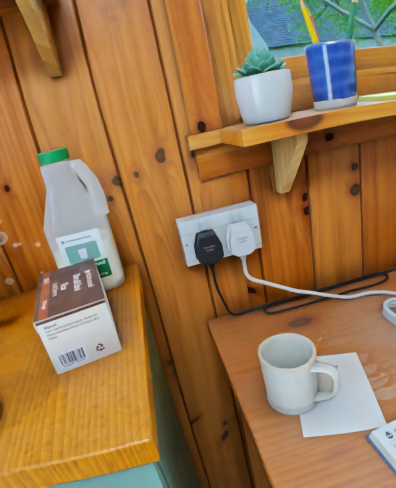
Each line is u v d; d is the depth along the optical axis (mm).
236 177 633
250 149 608
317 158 650
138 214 620
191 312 709
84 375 373
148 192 610
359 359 529
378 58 656
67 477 280
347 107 493
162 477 343
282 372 432
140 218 623
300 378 433
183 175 612
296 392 442
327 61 481
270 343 494
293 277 729
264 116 487
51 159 487
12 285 619
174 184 615
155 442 292
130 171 593
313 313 661
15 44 494
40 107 534
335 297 674
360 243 732
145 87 554
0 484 270
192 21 523
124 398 330
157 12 519
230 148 601
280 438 432
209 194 633
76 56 519
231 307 724
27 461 275
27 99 526
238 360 582
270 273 715
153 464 319
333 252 727
